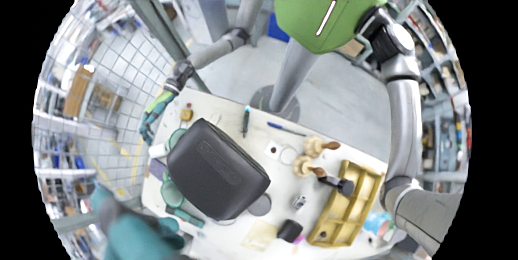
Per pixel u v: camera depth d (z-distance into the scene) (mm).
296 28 312
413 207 59
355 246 375
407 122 135
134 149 1361
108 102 1225
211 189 190
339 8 163
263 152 452
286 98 900
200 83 709
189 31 1604
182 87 359
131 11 972
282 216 420
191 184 191
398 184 145
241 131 464
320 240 393
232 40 451
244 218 421
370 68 1329
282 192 433
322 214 404
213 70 1479
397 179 154
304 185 435
